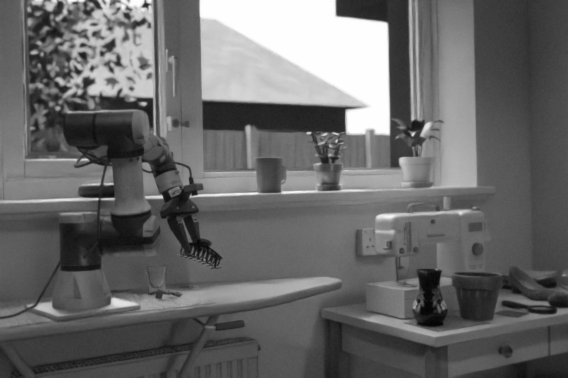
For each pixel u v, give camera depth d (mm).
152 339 2042
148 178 2269
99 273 1620
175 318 1617
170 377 1964
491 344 2016
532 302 2346
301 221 2308
